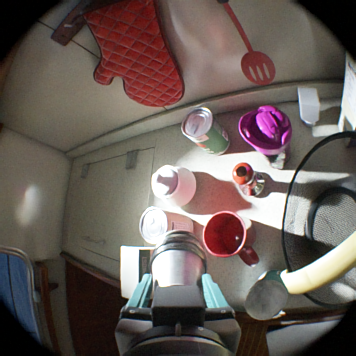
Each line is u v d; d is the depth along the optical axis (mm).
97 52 322
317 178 336
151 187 581
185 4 215
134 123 611
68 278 815
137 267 328
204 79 408
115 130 664
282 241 219
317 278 116
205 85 428
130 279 330
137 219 581
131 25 218
